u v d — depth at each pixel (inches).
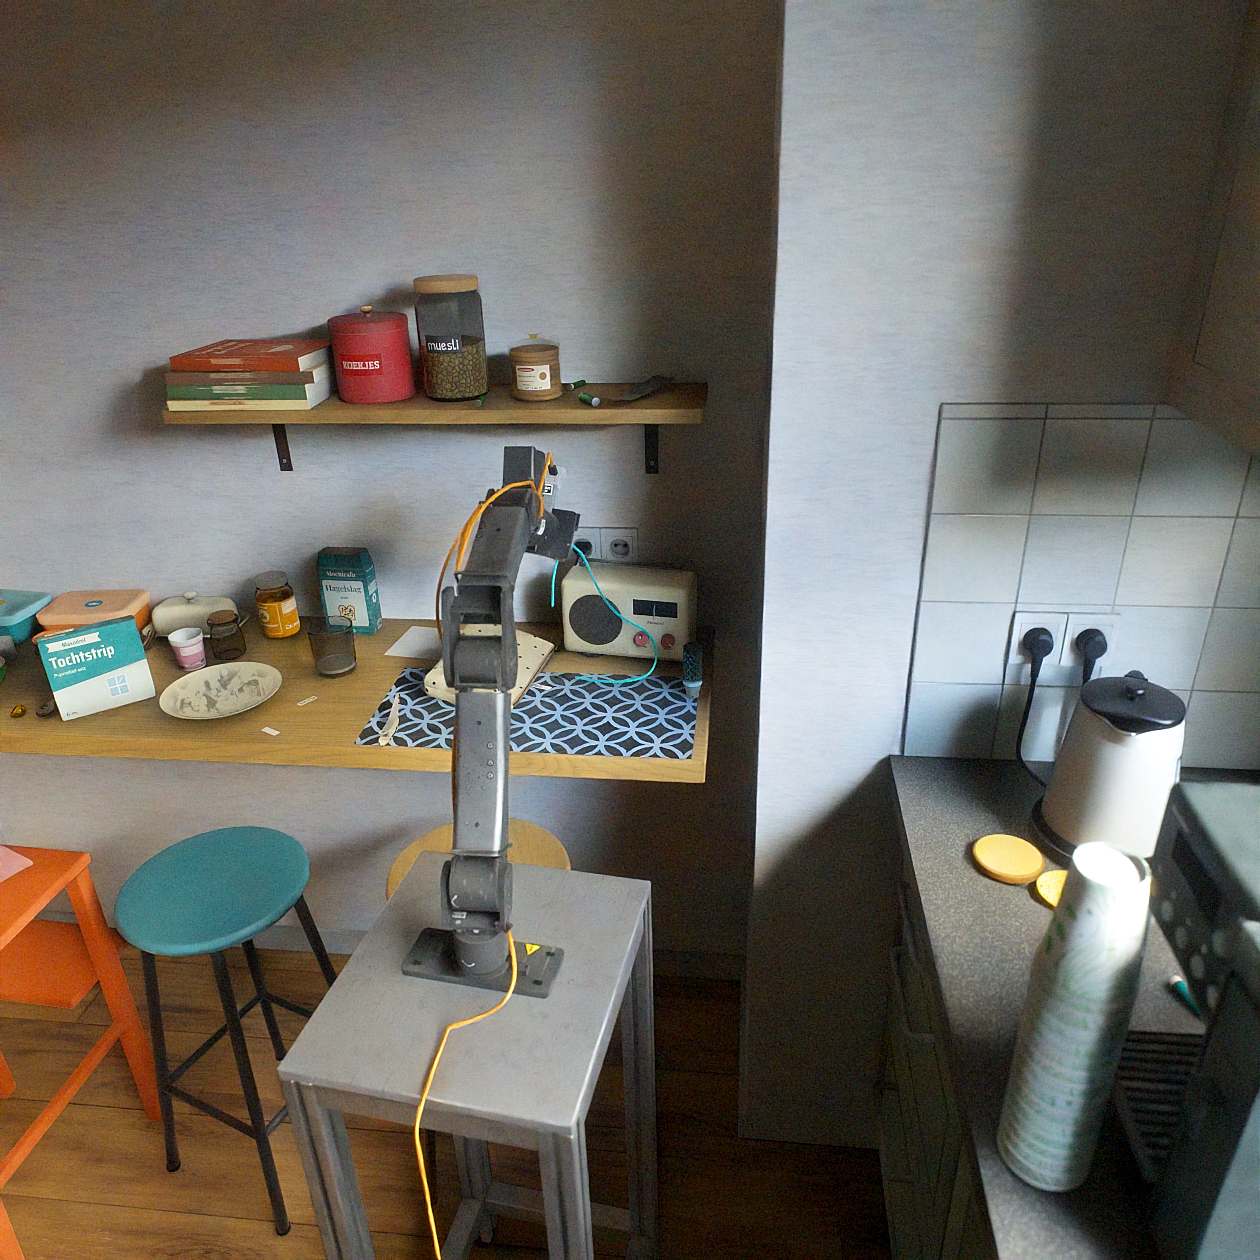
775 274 48.14
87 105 63.87
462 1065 42.25
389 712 64.54
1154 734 45.76
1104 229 45.57
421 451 71.69
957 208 45.89
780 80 47.01
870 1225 69.54
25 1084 82.30
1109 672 54.98
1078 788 48.34
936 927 46.00
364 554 73.03
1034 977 32.11
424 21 59.53
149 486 75.51
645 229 63.27
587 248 64.19
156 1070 70.67
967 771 57.37
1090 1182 34.54
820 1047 70.72
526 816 85.35
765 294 64.17
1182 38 42.03
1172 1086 35.55
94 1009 89.45
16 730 63.86
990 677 55.97
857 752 59.51
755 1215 70.43
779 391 50.55
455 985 46.36
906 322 48.37
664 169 61.59
